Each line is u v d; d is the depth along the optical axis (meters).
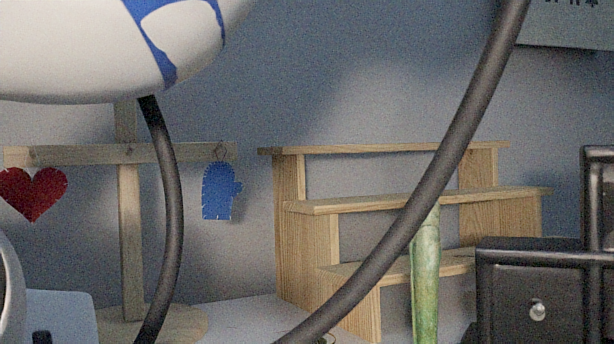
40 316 0.292
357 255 1.014
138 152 0.680
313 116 0.971
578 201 1.248
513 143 1.164
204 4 0.153
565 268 0.537
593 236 0.525
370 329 0.652
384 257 0.176
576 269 0.534
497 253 0.556
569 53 1.226
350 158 1.004
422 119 1.067
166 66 0.162
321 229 0.740
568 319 0.538
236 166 0.915
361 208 0.736
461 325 0.707
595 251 0.525
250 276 0.929
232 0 0.161
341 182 0.997
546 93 1.200
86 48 0.143
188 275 0.886
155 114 0.251
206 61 0.178
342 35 0.991
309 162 0.970
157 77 0.166
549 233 1.213
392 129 1.040
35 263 0.795
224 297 0.912
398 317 0.748
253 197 0.928
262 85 0.931
